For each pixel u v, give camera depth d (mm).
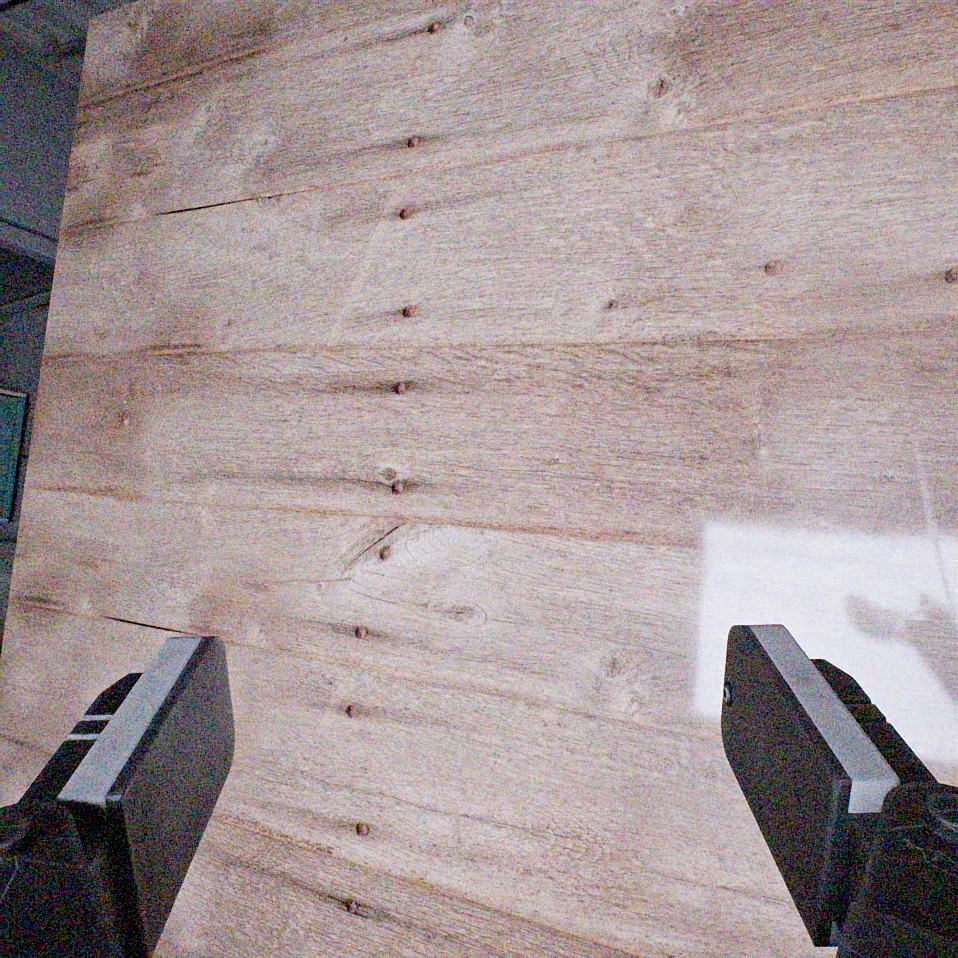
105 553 843
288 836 689
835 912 91
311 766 686
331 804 672
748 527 538
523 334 636
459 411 656
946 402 492
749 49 576
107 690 113
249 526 751
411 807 636
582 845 567
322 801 677
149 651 795
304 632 706
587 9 643
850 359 520
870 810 88
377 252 716
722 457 552
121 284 881
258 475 753
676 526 561
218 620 756
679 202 588
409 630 655
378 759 655
